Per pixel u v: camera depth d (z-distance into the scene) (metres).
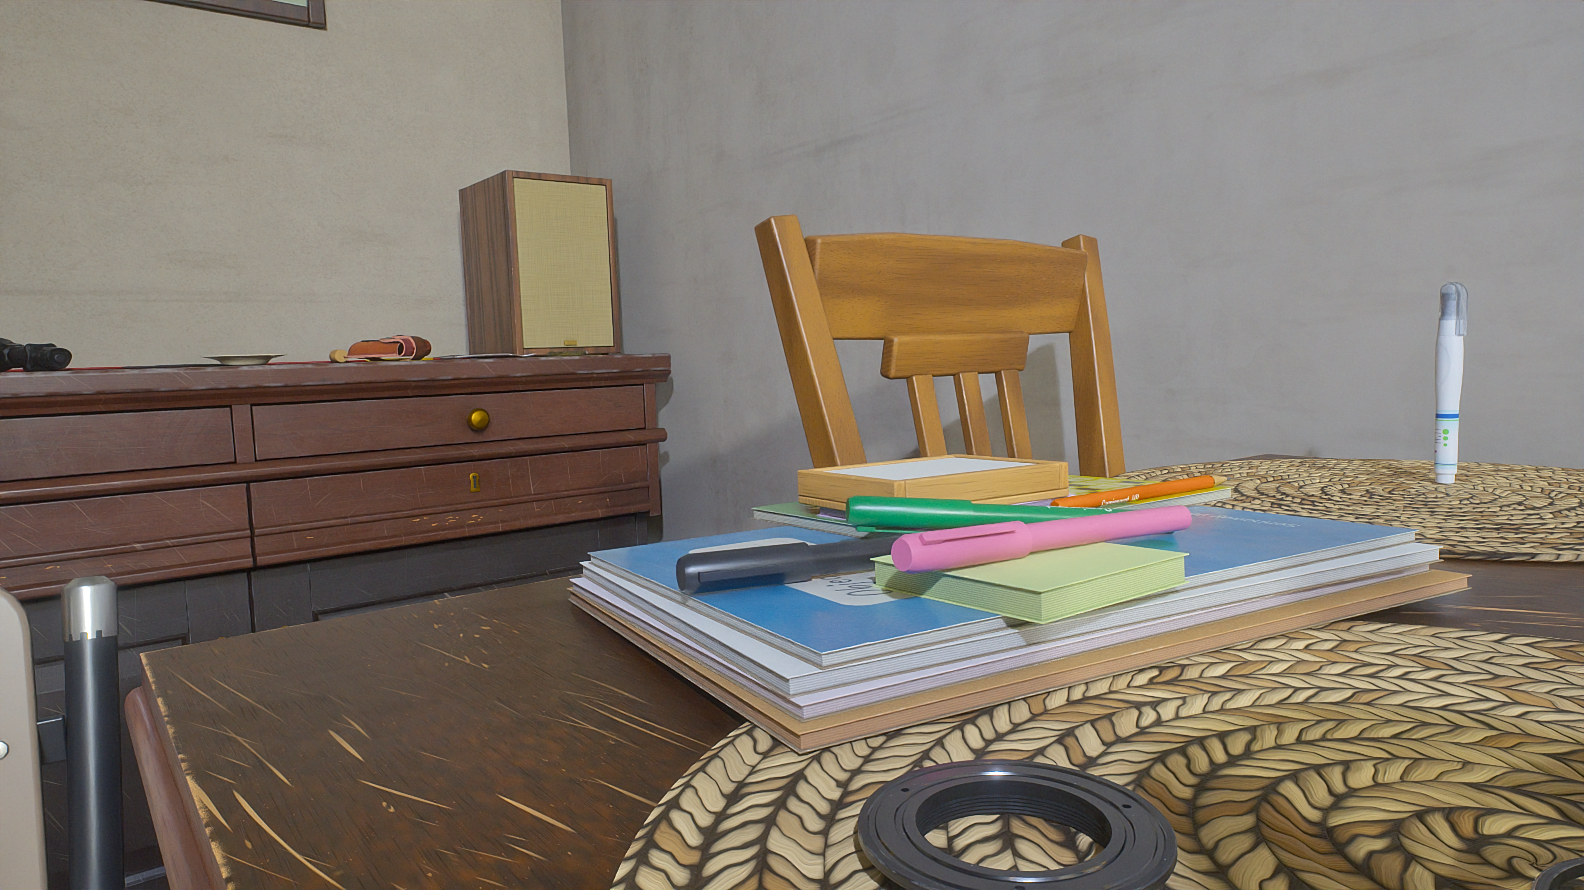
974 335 0.821
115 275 1.659
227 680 0.352
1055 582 0.298
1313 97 0.903
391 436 1.486
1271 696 0.286
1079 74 1.096
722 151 1.664
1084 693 0.296
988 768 0.224
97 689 0.416
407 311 1.941
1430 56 0.829
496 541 1.648
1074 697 0.293
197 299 1.730
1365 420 0.890
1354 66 0.875
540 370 1.589
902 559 0.309
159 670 0.367
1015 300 0.871
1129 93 1.049
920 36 1.282
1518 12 0.781
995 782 0.218
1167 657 0.319
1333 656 0.321
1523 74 0.781
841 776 0.244
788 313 0.706
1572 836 0.203
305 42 1.810
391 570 1.549
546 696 0.323
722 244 1.687
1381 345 0.875
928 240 0.791
